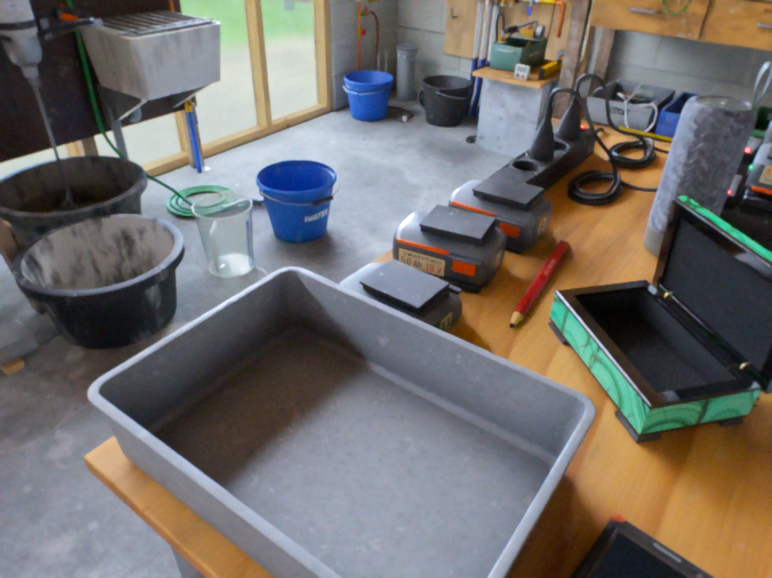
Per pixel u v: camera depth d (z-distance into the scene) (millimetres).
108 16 2256
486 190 722
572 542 402
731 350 507
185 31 2137
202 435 469
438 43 3714
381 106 3456
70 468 1400
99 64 2203
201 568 388
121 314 1676
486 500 425
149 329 1779
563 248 719
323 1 3259
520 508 420
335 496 425
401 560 386
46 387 1621
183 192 2615
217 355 510
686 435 484
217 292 2012
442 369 489
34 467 1400
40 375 1659
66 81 2217
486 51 3524
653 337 568
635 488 440
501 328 596
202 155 2873
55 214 1877
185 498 403
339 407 497
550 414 441
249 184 2737
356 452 458
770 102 2797
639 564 375
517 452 462
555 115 2891
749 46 2285
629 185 862
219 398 503
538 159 862
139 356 446
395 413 493
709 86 2920
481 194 729
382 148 3147
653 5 2419
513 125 2994
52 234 1826
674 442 477
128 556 1221
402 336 501
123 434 415
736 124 602
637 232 770
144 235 1945
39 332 1815
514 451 462
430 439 471
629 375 478
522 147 3019
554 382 432
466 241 638
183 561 541
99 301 1584
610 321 588
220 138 3097
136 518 1294
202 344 491
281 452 457
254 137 3208
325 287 535
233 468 443
